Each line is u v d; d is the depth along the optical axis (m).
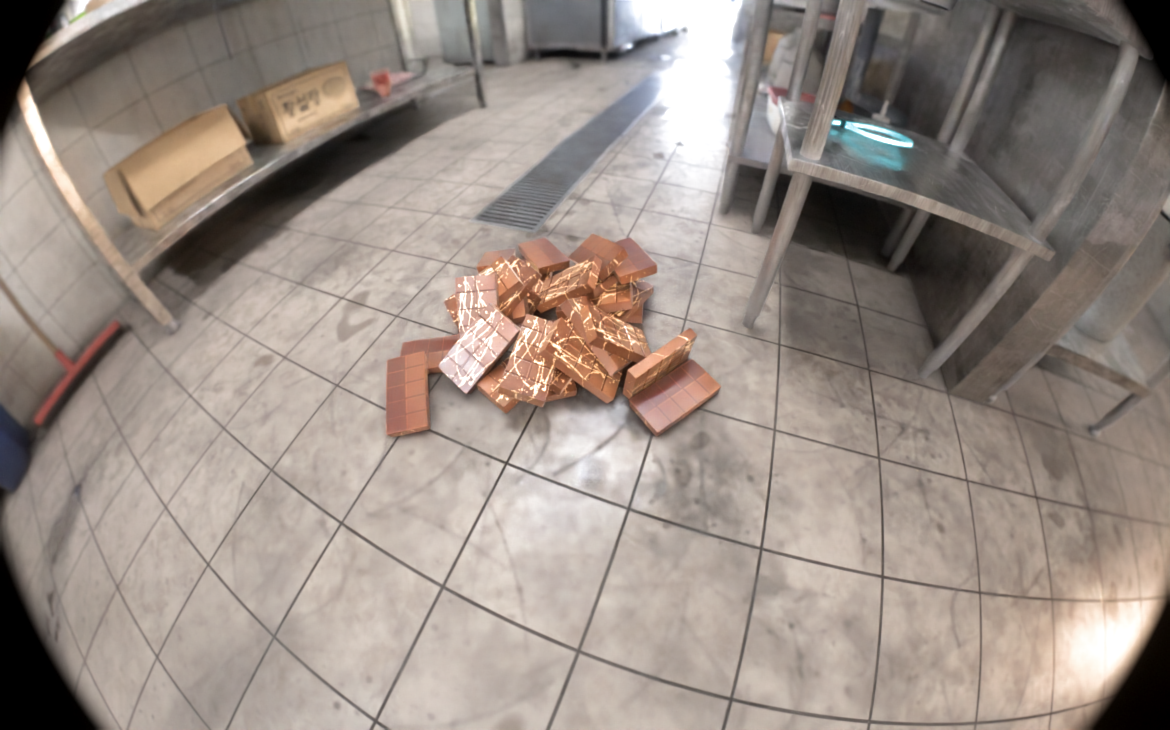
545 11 2.530
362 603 0.409
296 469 0.532
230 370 0.671
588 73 2.419
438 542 0.473
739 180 1.190
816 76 1.153
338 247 0.968
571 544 0.477
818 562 0.442
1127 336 0.704
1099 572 0.312
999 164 0.513
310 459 0.546
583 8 2.437
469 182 1.194
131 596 0.332
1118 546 0.324
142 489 0.465
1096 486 0.421
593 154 1.323
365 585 0.426
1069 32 0.259
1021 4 0.286
